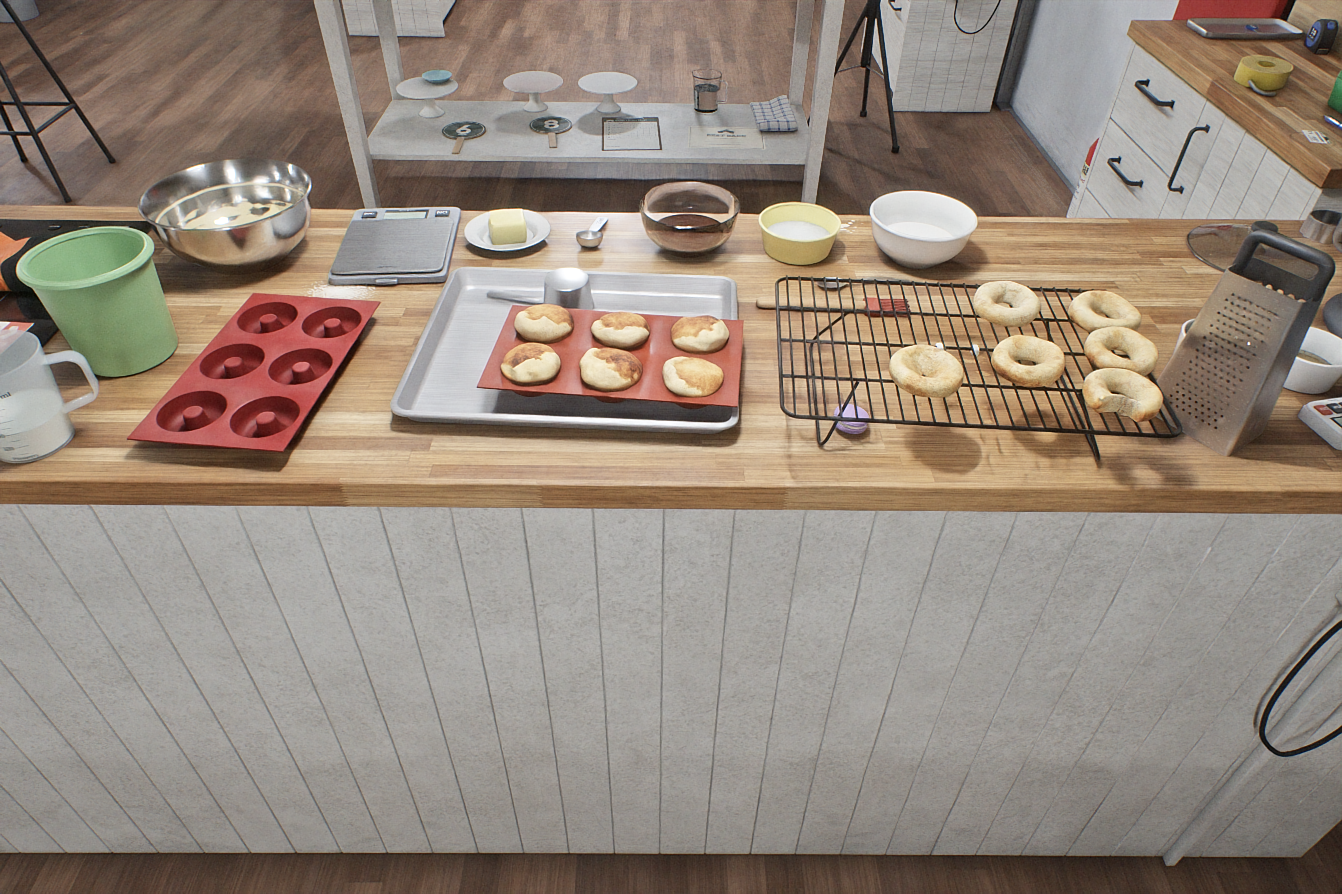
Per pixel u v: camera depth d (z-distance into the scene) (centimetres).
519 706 125.4
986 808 145.5
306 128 398.7
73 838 151.8
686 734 130.4
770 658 117.9
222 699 124.0
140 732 129.6
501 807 145.0
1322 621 112.8
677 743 132.0
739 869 154.8
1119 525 101.1
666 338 109.1
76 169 363.4
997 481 96.2
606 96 358.0
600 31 510.8
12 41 482.5
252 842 153.0
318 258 130.4
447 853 156.3
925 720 128.0
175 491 95.5
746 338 116.2
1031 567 105.8
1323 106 181.7
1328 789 141.3
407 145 333.2
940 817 147.6
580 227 138.7
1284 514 99.9
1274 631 114.2
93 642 115.2
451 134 339.8
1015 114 421.5
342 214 140.9
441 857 155.7
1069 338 117.2
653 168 371.8
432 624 112.9
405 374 105.2
